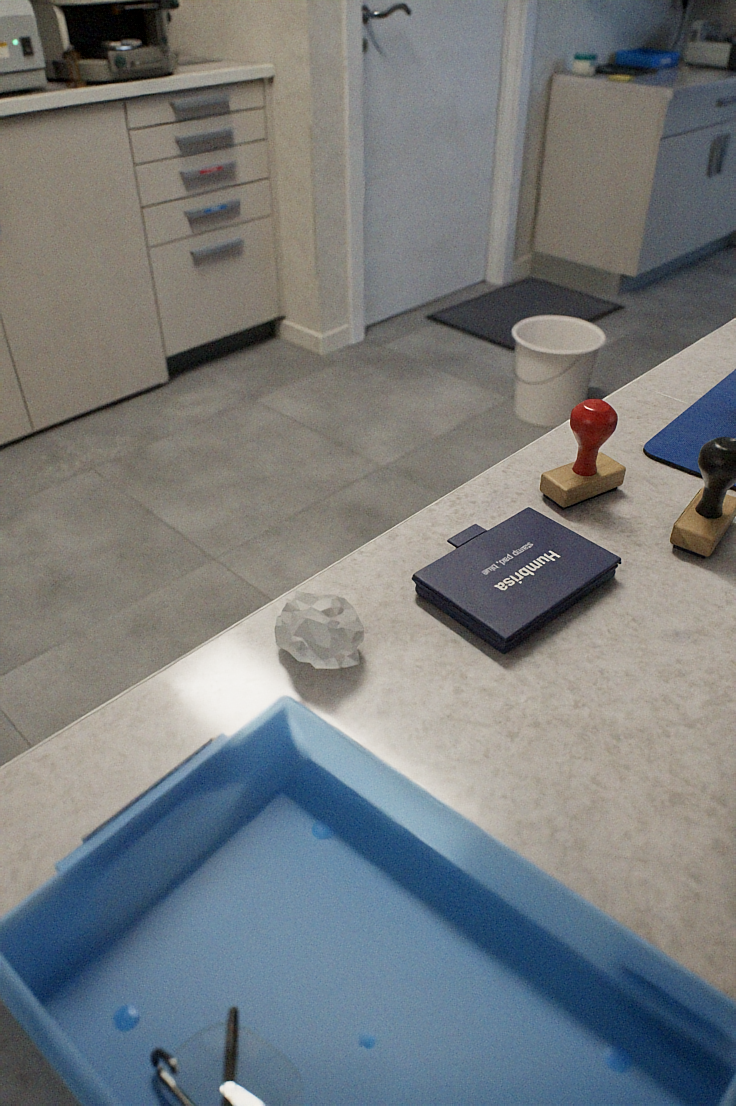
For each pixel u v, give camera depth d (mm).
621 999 307
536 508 582
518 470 622
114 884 324
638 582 516
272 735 376
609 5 3224
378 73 2626
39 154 2108
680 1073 286
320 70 2394
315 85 2405
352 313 2923
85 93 2102
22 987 272
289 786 386
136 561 1983
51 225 2215
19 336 2290
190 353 2824
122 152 2266
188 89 2341
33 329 2310
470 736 418
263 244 2762
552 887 304
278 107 2529
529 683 448
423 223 3098
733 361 779
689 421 676
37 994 306
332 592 510
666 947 330
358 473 2296
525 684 447
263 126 2556
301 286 2844
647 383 741
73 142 2157
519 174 3258
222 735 359
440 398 2658
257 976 315
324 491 2224
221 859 356
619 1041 295
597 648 469
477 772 401
